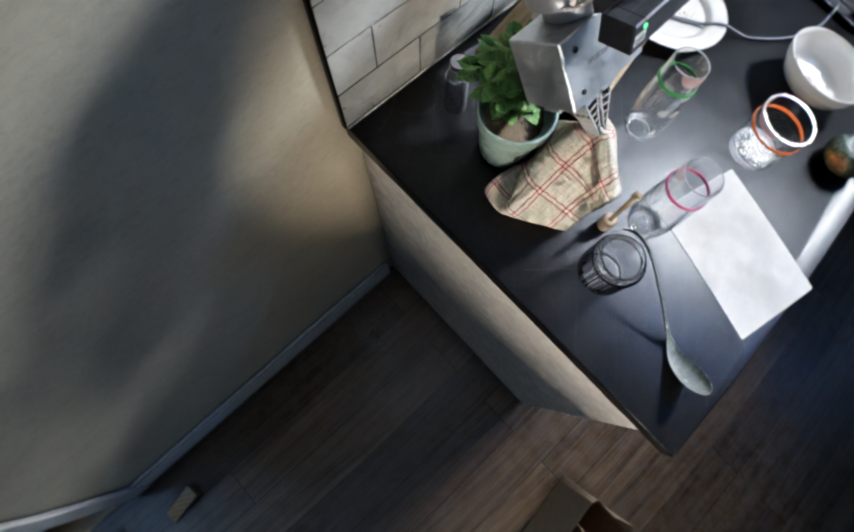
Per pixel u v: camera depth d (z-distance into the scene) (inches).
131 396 32.65
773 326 23.92
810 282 62.20
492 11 28.55
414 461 54.77
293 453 54.66
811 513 53.12
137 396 33.45
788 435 56.11
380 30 22.10
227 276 30.28
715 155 26.82
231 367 44.80
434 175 26.00
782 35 29.80
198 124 18.53
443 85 27.70
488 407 56.74
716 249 25.09
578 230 25.25
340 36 20.37
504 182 25.58
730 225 25.53
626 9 12.91
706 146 26.97
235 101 19.12
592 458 55.22
